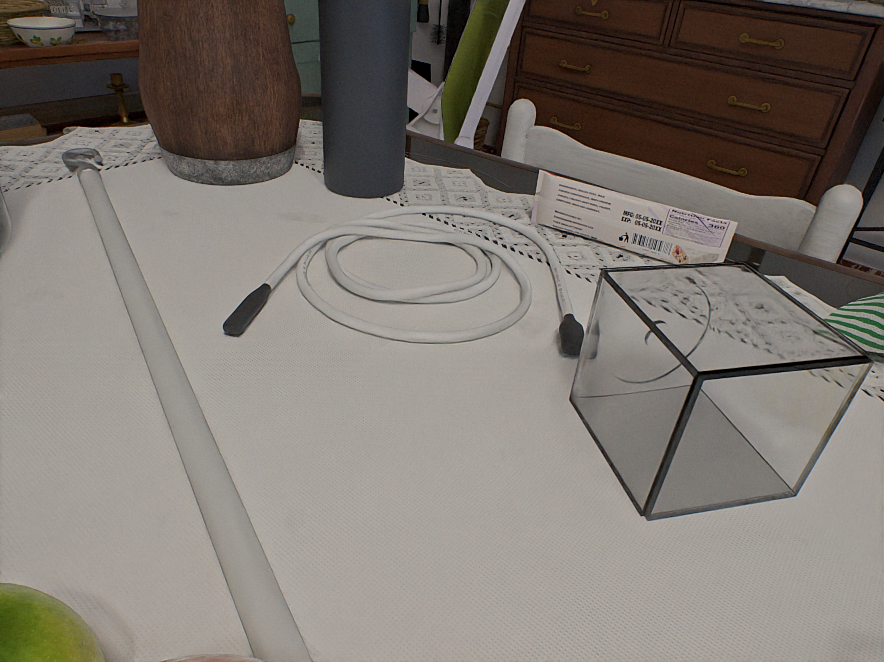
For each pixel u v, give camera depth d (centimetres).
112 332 33.0
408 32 46.5
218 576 21.5
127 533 22.6
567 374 33.0
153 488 24.5
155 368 28.6
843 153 179.4
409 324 35.9
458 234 44.1
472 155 63.8
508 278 41.6
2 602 14.7
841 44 162.7
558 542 23.8
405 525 23.9
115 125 175.7
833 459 29.0
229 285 38.0
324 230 42.3
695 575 23.0
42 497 23.7
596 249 46.5
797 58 170.3
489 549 23.3
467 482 26.0
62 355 31.0
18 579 20.8
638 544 24.0
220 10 43.8
